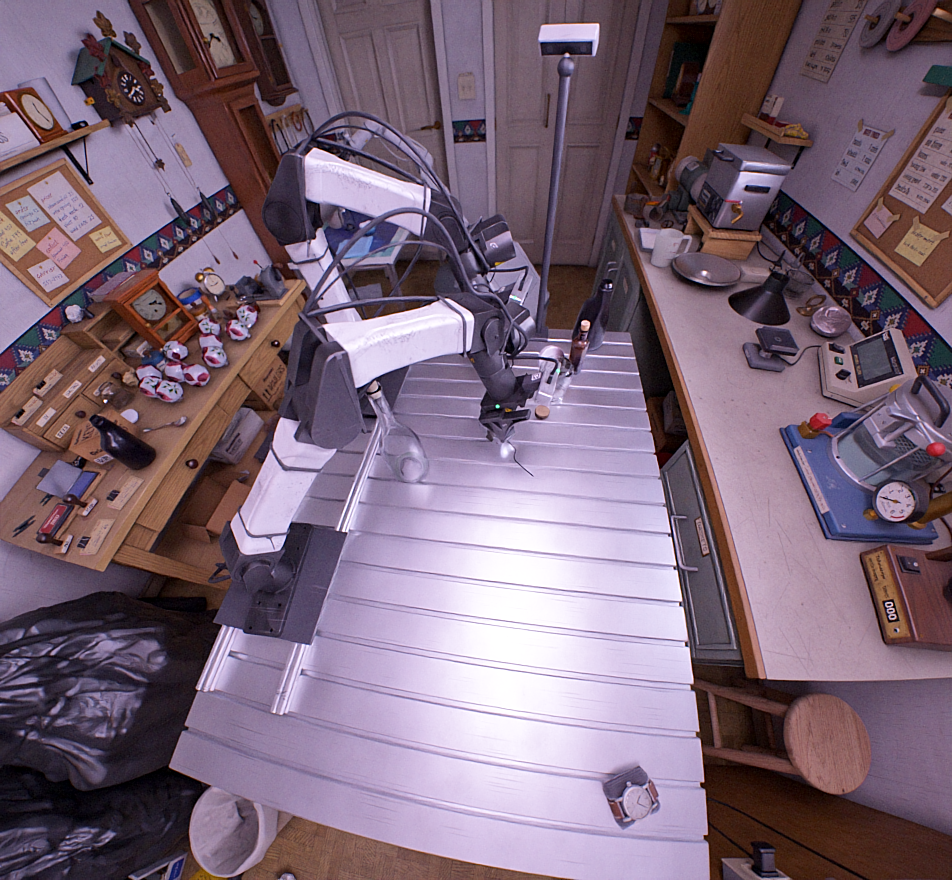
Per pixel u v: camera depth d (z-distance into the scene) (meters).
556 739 0.406
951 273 0.535
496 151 2.121
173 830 0.768
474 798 0.377
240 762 0.405
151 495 0.841
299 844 0.902
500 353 0.462
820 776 0.565
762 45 0.951
